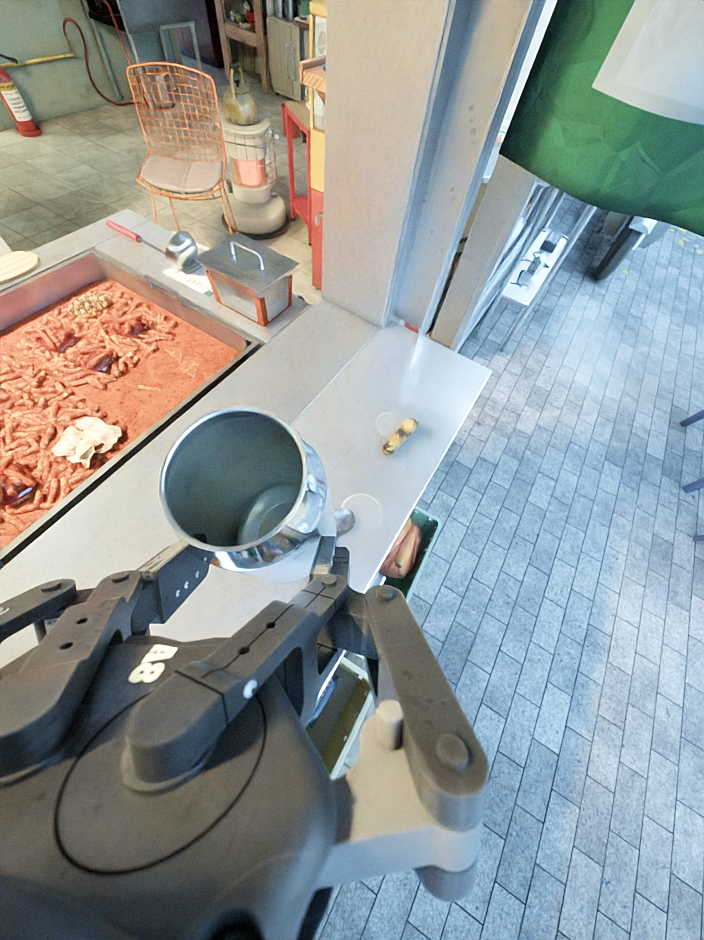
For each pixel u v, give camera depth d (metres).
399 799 0.056
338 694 0.949
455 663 1.241
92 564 0.424
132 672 0.074
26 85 2.694
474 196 0.489
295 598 0.100
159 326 0.793
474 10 0.370
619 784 1.123
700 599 1.465
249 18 3.475
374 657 0.101
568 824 1.060
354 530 0.483
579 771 1.128
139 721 0.054
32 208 2.266
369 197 0.520
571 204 3.225
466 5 0.362
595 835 1.055
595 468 1.743
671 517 1.651
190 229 2.350
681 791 1.132
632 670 1.297
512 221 1.294
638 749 1.176
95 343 0.755
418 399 0.615
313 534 0.133
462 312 1.853
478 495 1.590
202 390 0.655
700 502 1.713
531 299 1.855
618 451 1.815
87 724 0.062
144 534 0.448
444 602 1.340
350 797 0.056
